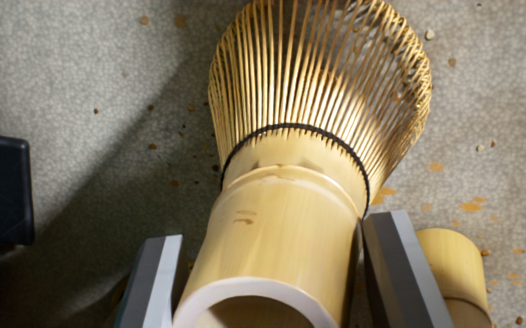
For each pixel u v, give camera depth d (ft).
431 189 0.800
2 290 0.965
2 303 0.976
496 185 0.785
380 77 0.749
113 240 0.899
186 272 0.531
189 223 0.870
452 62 0.730
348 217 0.516
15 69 0.809
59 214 0.893
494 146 0.765
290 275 0.434
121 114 0.815
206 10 0.744
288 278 0.431
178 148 0.824
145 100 0.803
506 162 0.771
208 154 0.822
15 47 0.797
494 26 0.708
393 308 0.414
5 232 0.863
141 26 0.763
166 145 0.825
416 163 0.788
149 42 0.770
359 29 0.729
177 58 0.774
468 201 0.800
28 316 0.980
